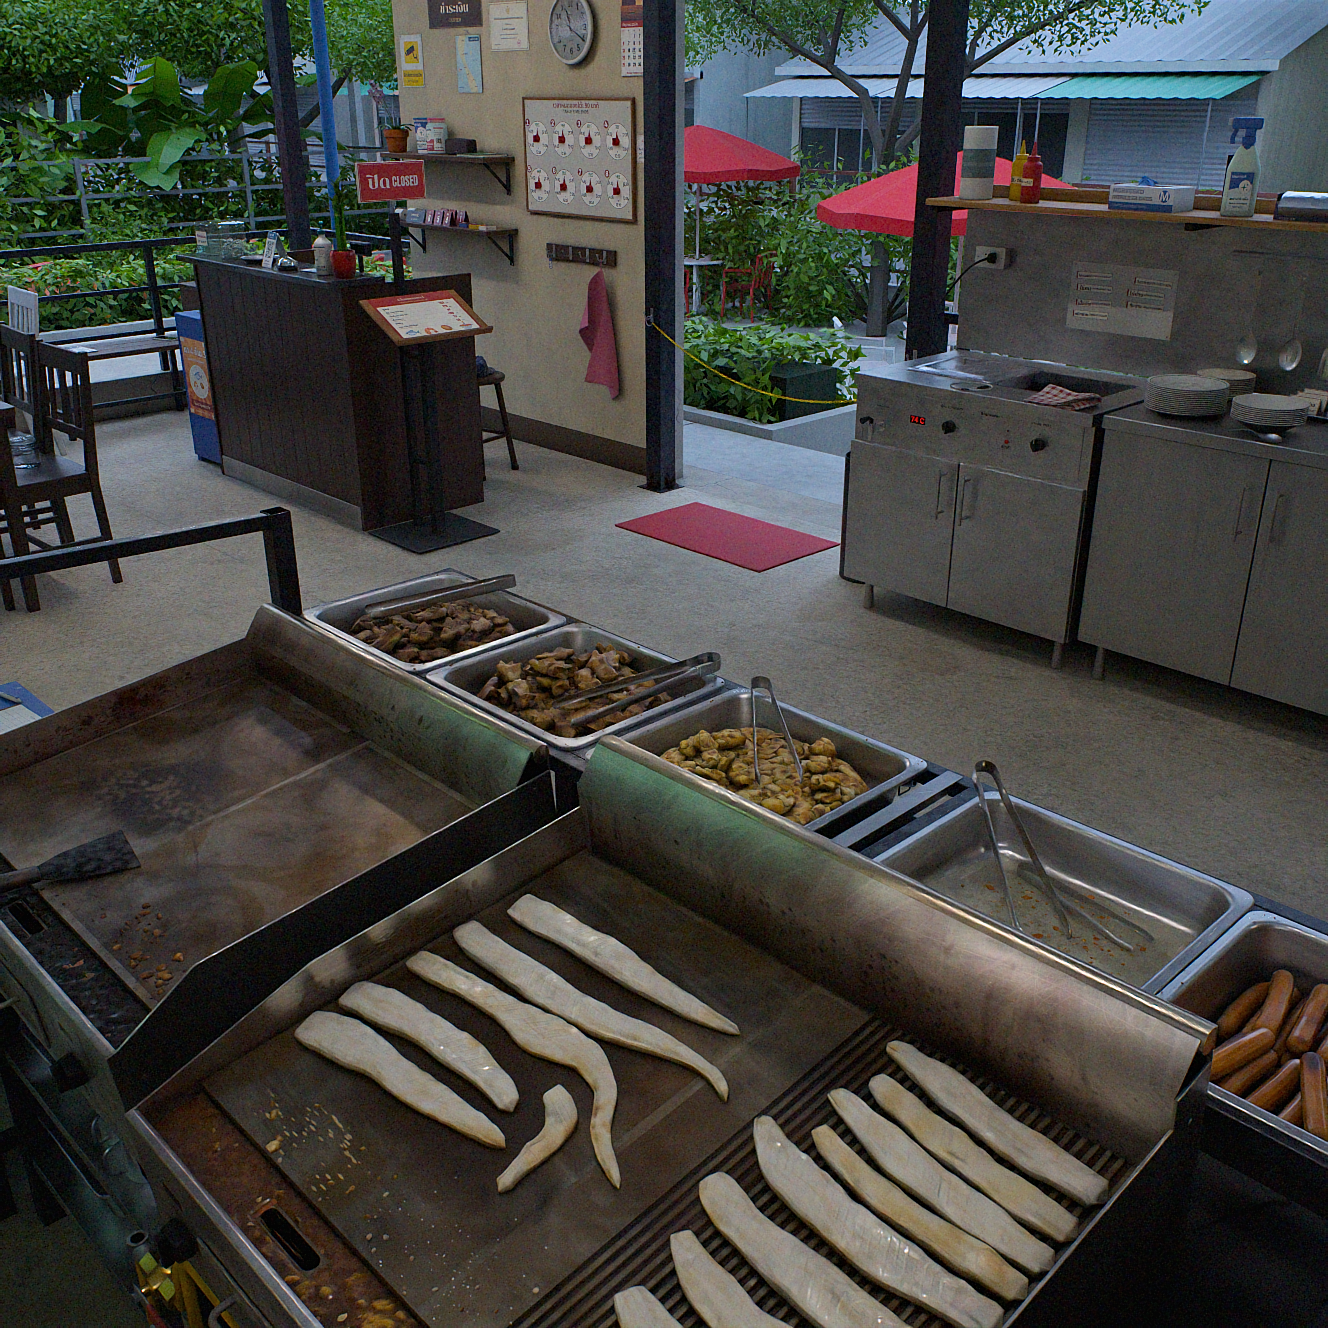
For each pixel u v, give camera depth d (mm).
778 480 6453
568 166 6268
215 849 1776
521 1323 1083
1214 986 1387
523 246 6690
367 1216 1183
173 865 1751
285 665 2131
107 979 1569
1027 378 4495
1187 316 4267
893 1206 1135
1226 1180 1594
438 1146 1250
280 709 2114
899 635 4616
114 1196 1809
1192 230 3957
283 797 1879
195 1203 1203
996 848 1593
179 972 1555
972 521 4342
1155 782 3638
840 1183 1177
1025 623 4305
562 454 6901
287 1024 1408
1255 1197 1571
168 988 1531
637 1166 1211
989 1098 1234
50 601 4936
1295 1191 1189
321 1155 1252
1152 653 4051
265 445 6160
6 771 1992
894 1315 1047
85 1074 1551
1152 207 4055
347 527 5761
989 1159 1174
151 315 10806
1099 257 4424
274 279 5671
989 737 3891
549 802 1779
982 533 4327
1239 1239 1604
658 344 6002
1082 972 1193
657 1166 1209
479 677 2109
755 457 6854
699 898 1517
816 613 4810
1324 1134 1169
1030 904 1582
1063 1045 1180
